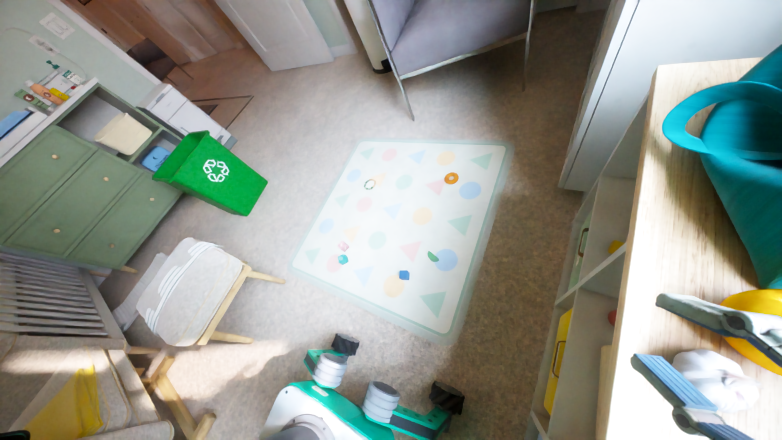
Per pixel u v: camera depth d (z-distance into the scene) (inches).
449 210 44.79
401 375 35.41
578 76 48.18
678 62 18.34
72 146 61.43
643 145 14.69
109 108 76.09
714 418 6.15
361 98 75.52
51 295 57.64
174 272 41.85
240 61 150.06
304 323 45.69
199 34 173.07
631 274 11.72
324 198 59.95
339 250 50.27
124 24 199.11
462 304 36.45
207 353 51.28
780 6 14.34
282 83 106.49
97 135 72.79
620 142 21.35
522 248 37.21
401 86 53.05
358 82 80.99
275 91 105.25
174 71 220.36
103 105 74.97
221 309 41.31
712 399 8.35
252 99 111.37
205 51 186.69
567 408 18.36
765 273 9.57
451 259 40.32
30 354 37.81
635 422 9.56
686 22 16.41
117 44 203.64
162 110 75.98
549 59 53.23
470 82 59.61
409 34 45.49
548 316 32.06
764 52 16.15
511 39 43.68
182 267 41.87
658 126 14.44
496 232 39.89
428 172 50.93
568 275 31.13
